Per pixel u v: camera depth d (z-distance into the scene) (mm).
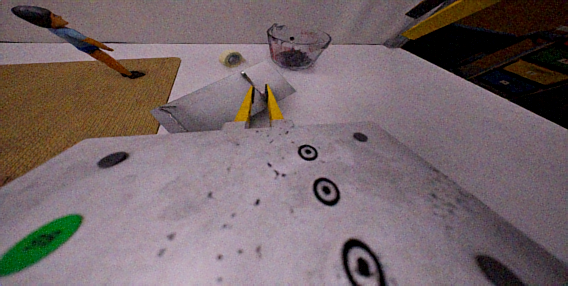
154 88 242
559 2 1135
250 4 338
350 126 70
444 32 784
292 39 372
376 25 495
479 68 1576
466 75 1679
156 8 305
